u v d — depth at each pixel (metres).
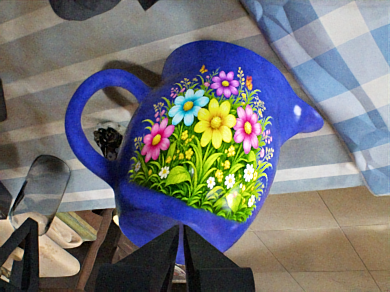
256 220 2.450
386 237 2.309
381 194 0.466
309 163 0.455
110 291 0.197
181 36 0.373
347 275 2.682
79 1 0.315
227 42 0.362
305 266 2.709
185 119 0.324
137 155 0.326
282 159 0.460
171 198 0.311
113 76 0.380
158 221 0.320
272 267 2.805
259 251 2.692
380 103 0.378
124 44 0.393
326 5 0.323
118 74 0.381
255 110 0.342
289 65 0.370
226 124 0.326
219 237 0.324
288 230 2.455
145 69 0.409
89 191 0.588
